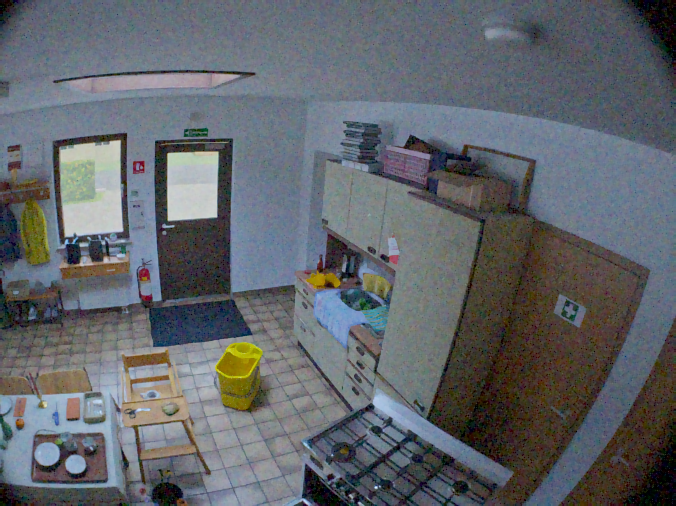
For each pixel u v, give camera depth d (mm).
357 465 1618
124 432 2478
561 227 1795
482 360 2209
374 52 1007
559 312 1802
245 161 4455
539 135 1845
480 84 1227
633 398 1299
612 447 1352
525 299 2036
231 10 625
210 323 4326
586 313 1629
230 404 3029
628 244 1389
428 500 1393
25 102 1887
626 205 1379
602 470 1363
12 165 2959
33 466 1204
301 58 1243
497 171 2158
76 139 3408
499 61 787
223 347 3912
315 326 3529
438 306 2023
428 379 2122
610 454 1341
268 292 5253
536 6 369
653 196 1212
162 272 4527
